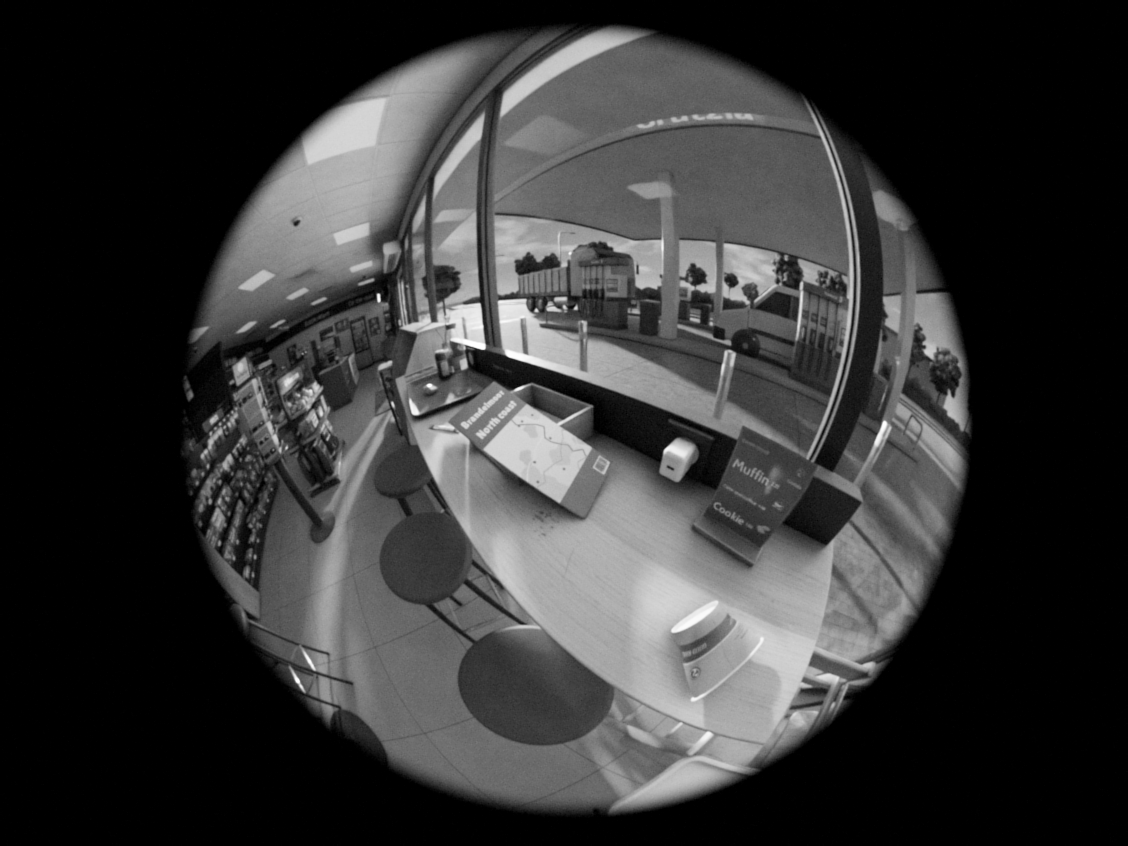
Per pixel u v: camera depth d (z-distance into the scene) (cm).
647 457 43.7
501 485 38.3
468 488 37.4
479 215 62.8
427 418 58.8
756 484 21.9
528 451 35.4
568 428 43.1
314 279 191.5
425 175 90.7
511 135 88.2
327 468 151.8
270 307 124.4
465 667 26.8
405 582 42.7
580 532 30.5
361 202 90.6
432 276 138.0
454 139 51.4
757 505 22.1
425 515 64.9
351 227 125.3
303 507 90.9
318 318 407.8
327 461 152.2
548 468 35.0
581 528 31.1
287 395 216.2
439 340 113.5
